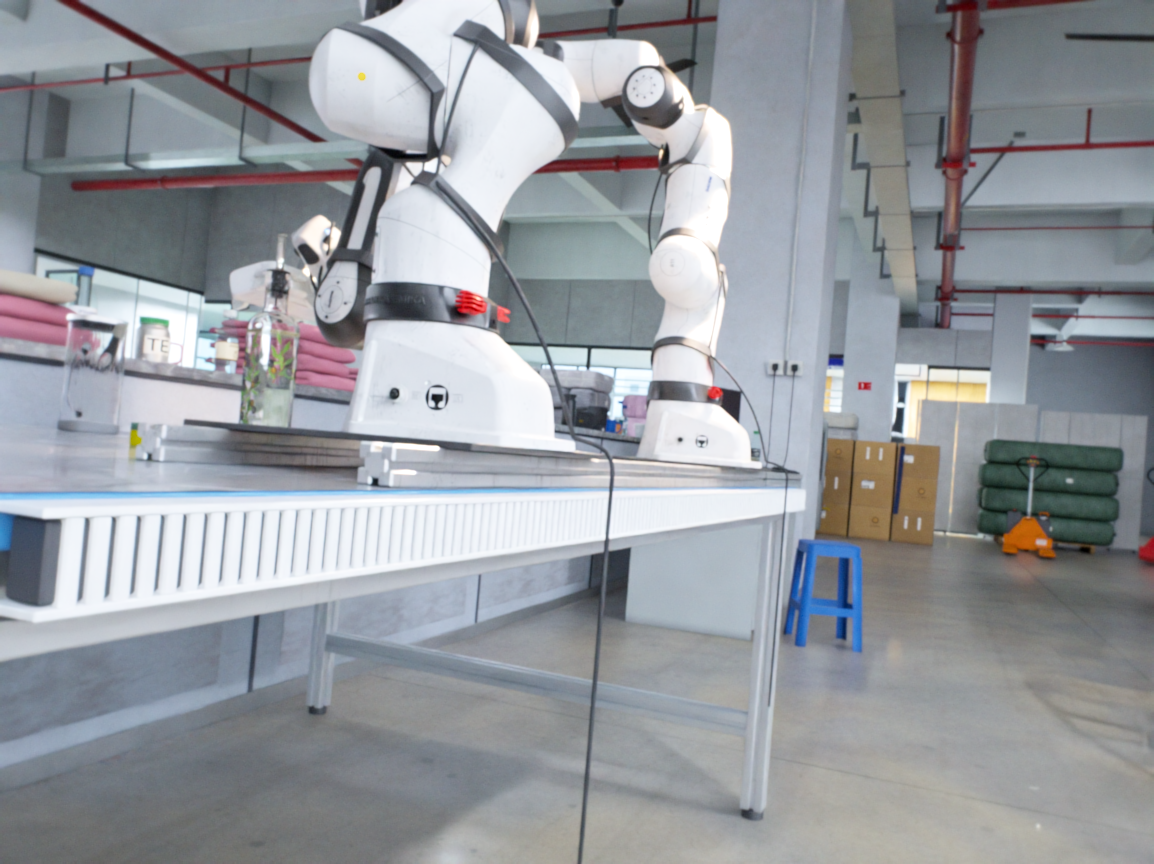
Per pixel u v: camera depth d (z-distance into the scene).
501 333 16.534
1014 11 7.746
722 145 1.620
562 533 0.804
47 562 0.353
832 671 3.581
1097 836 2.076
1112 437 13.417
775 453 5.281
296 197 13.815
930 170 10.936
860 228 12.175
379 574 0.619
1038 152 10.513
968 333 14.646
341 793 1.953
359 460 0.947
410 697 2.723
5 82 11.156
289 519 0.474
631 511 0.964
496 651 3.430
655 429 1.596
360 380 0.814
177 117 11.286
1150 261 12.799
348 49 0.820
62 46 7.766
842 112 5.563
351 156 9.172
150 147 11.426
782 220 5.337
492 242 0.856
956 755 2.607
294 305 1.271
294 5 6.815
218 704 2.353
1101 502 12.262
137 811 1.779
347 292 1.079
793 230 5.310
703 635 4.103
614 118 9.134
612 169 9.274
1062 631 5.138
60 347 1.852
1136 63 7.461
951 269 12.315
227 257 14.249
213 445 0.769
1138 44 7.463
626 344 15.774
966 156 8.139
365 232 1.099
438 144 0.865
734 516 1.391
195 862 1.593
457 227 0.831
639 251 15.606
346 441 0.925
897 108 6.842
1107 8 7.560
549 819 1.909
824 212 5.250
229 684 2.393
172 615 0.458
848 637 4.366
